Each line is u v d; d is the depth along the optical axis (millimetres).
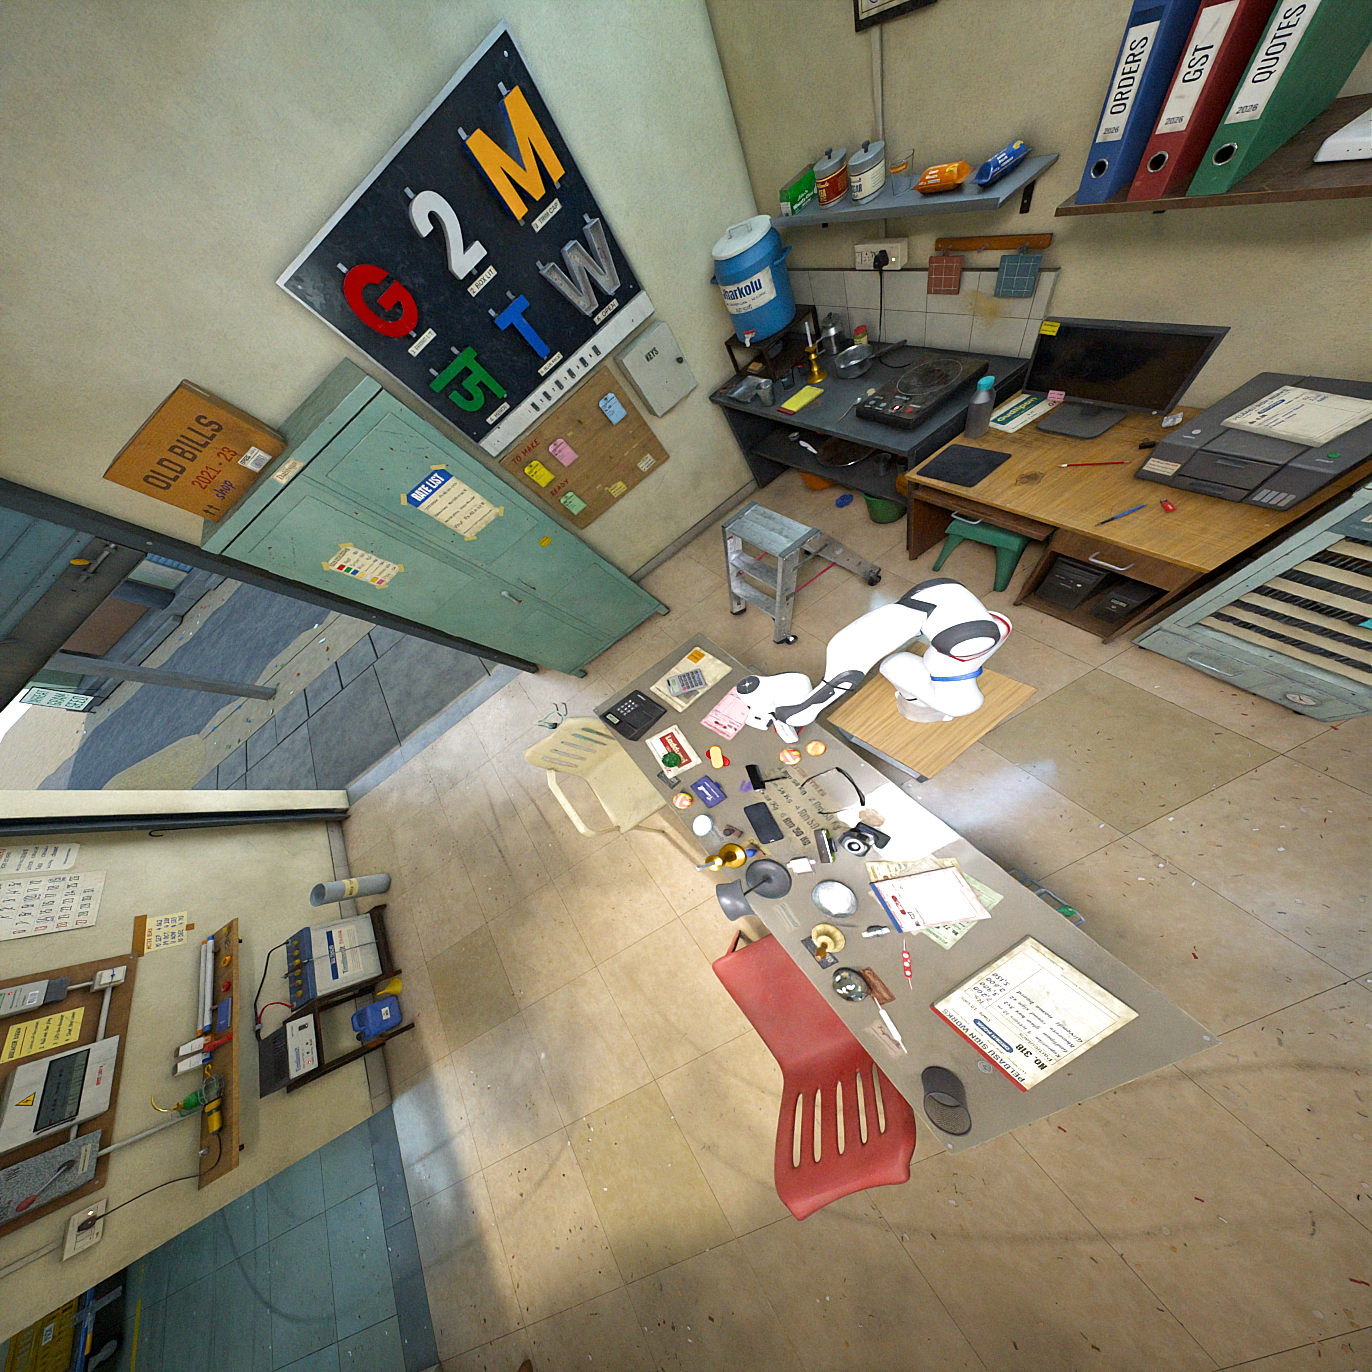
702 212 1650
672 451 2418
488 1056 2286
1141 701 1643
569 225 1488
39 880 2268
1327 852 1318
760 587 2633
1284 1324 1078
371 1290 2104
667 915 2142
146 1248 1658
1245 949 1319
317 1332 2145
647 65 1312
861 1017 1029
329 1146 2518
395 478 1484
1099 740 1655
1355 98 763
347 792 3793
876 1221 1449
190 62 999
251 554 1463
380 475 1455
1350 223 876
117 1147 1766
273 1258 2408
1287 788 1401
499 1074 2222
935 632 761
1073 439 1404
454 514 1678
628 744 1630
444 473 1544
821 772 1280
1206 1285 1143
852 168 1273
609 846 2432
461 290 1490
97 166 1044
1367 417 959
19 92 941
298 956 2576
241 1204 2644
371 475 1443
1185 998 1335
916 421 1568
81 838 2519
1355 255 904
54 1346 2548
